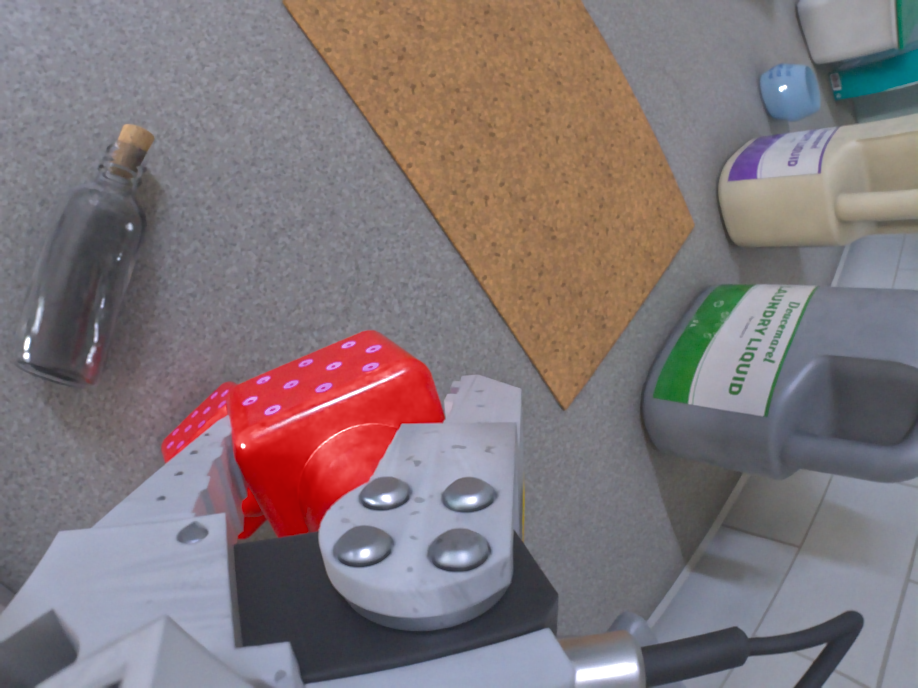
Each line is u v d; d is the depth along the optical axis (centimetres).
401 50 26.2
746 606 40.3
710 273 45.0
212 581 5.2
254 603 5.4
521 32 30.7
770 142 44.8
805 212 38.4
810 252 61.8
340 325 25.8
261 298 23.5
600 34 35.0
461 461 6.9
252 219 23.0
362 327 26.5
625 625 19.4
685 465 44.7
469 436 7.5
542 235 32.6
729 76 47.4
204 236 21.8
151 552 5.6
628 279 37.6
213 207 21.9
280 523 11.0
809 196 37.4
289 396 11.5
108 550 5.5
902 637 31.0
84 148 18.1
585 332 35.3
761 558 43.4
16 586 17.2
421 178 27.5
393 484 6.2
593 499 37.6
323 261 25.1
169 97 20.0
